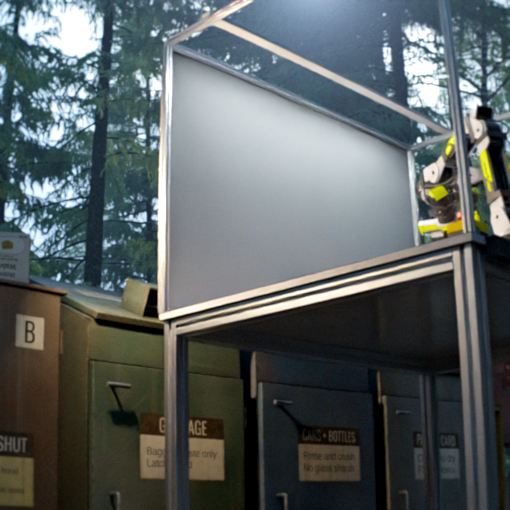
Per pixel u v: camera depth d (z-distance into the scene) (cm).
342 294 212.0
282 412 314.2
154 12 2196.9
